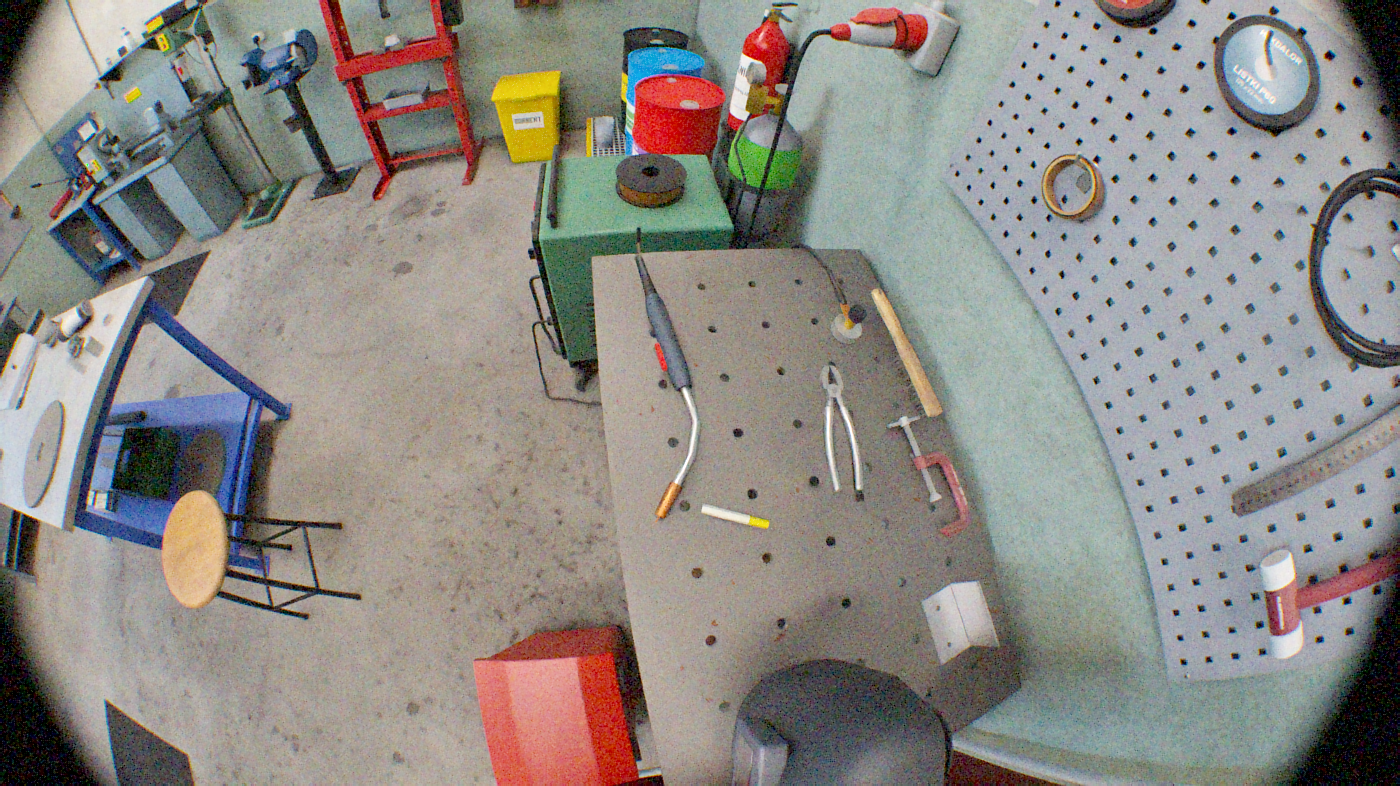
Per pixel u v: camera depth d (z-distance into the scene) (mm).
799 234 1245
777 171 1018
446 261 1803
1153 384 302
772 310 773
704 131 1463
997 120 476
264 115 1562
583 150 2403
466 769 772
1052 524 458
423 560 1128
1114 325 355
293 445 1212
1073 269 408
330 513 1124
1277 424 141
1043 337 483
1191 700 152
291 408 1286
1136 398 326
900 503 601
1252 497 155
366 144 2107
